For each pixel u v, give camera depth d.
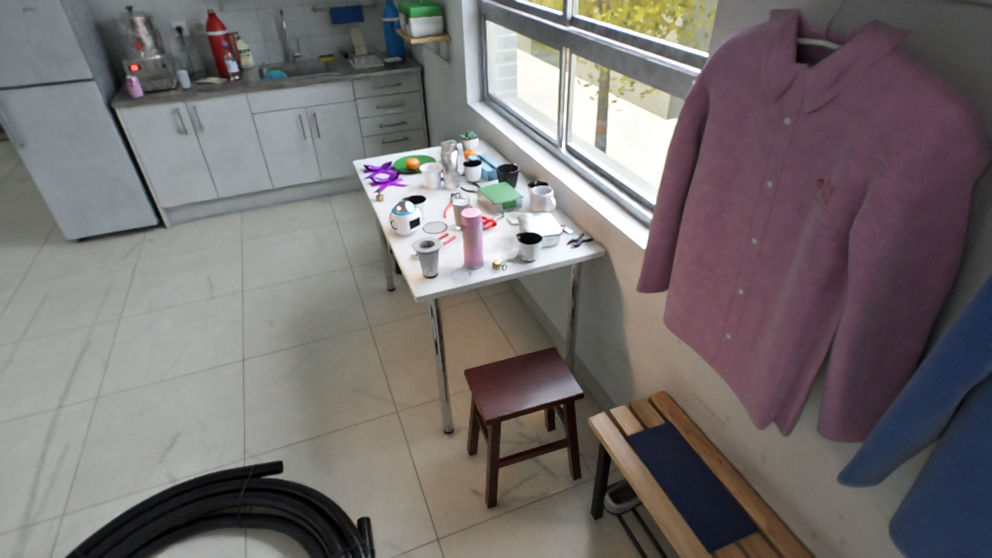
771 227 1.006
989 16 0.743
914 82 0.739
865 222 0.797
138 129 3.240
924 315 0.865
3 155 4.792
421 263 1.711
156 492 1.955
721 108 1.040
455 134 3.325
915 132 0.736
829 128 0.854
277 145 3.590
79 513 1.893
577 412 2.221
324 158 3.753
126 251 3.369
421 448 2.089
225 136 3.441
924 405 0.780
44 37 2.839
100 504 1.920
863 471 0.915
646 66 1.597
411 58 3.843
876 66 0.776
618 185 1.955
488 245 1.904
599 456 1.663
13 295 3.003
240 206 3.772
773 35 0.925
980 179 0.798
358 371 2.446
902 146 0.749
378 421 2.205
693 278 1.240
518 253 1.858
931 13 0.807
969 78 0.781
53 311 2.871
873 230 0.791
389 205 2.181
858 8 0.904
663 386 1.756
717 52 1.047
